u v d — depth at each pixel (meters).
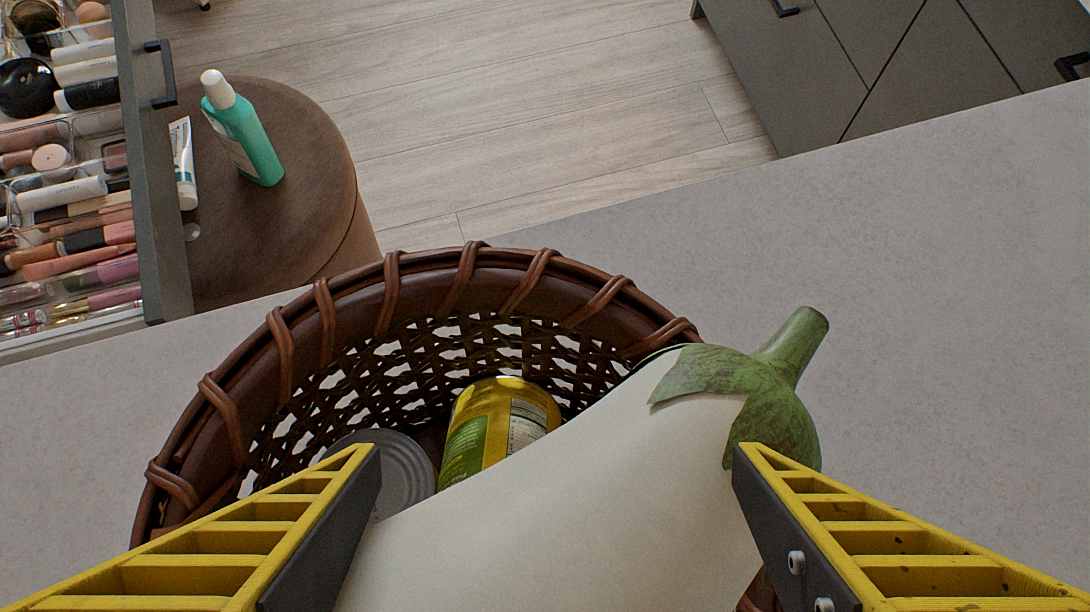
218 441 0.322
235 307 0.638
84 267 0.887
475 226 1.673
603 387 0.464
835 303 0.650
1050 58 0.930
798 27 1.439
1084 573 0.563
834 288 0.656
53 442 0.589
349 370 0.420
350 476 0.132
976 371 0.627
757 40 1.599
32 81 0.984
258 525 0.110
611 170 1.740
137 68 0.942
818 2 1.357
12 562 0.553
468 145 1.761
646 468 0.149
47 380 0.609
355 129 1.773
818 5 1.359
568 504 0.142
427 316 0.404
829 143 1.442
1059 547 0.571
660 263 0.663
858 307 0.649
